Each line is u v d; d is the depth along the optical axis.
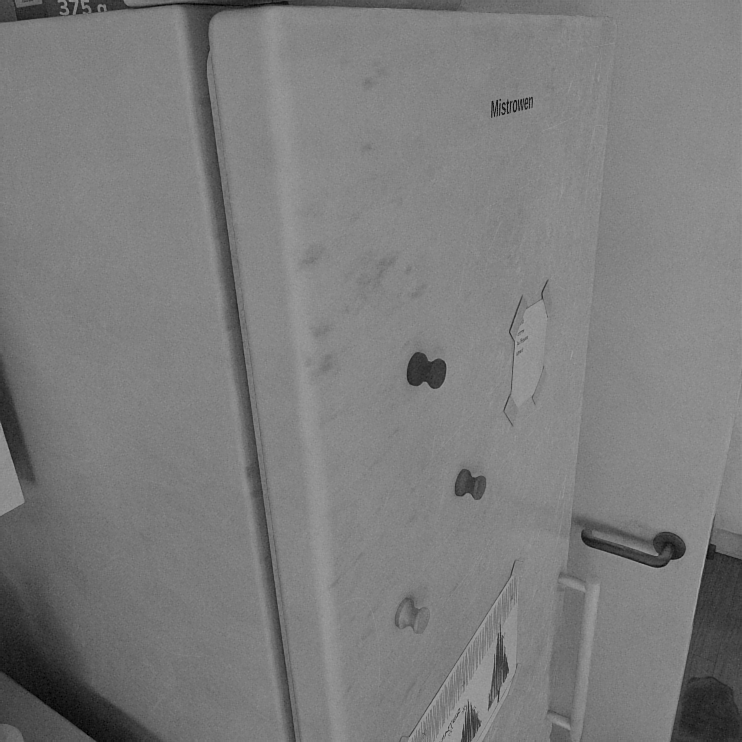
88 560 0.684
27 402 0.628
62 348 0.559
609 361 1.104
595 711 1.401
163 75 0.389
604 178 1.004
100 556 0.665
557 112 0.674
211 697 0.648
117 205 0.454
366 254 0.445
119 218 0.458
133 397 0.529
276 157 0.368
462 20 0.490
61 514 0.678
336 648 0.518
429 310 0.532
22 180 0.502
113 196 0.452
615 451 1.158
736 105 0.879
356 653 0.544
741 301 0.962
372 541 0.529
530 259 0.692
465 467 0.657
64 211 0.488
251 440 0.485
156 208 0.434
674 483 1.119
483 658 0.820
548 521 0.948
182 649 0.644
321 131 0.383
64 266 0.514
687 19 0.875
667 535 1.153
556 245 0.749
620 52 0.931
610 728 1.395
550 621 1.075
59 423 0.610
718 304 0.980
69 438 0.610
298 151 0.371
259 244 0.397
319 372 0.427
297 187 0.377
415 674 0.655
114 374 0.532
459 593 0.712
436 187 0.504
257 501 0.505
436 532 0.630
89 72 0.421
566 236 0.772
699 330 1.008
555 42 0.636
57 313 0.544
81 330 0.534
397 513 0.556
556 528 0.992
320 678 0.533
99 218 0.469
